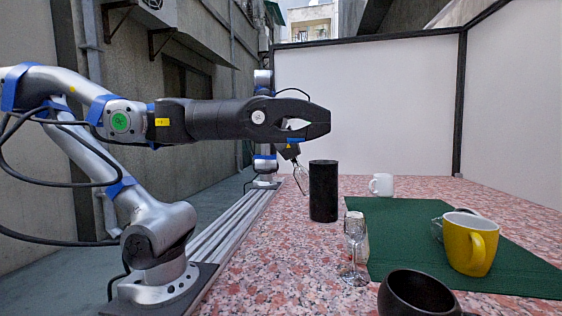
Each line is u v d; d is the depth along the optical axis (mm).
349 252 477
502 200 855
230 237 546
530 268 444
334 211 672
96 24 2105
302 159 1443
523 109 864
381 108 1327
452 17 1764
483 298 373
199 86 4443
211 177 4407
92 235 2202
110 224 2230
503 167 959
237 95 5748
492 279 414
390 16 3403
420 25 2347
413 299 343
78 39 2044
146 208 348
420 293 339
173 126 313
